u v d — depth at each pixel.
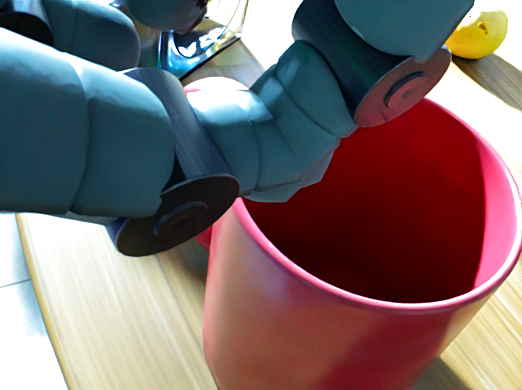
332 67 0.064
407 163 0.179
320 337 0.109
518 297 0.247
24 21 0.056
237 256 0.109
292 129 0.065
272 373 0.125
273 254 0.100
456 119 0.164
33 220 0.160
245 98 0.064
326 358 0.115
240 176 0.059
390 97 0.067
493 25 0.377
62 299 0.147
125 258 0.172
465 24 0.371
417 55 0.063
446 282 0.177
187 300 0.173
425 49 0.062
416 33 0.060
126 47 0.078
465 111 0.347
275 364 0.122
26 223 0.157
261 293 0.108
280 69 0.066
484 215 0.161
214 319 0.135
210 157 0.053
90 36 0.070
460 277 0.168
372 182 0.187
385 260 0.206
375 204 0.193
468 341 0.216
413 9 0.058
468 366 0.207
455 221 0.175
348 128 0.068
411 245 0.194
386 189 0.188
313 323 0.106
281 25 0.327
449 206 0.176
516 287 0.251
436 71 0.072
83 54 0.070
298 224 0.195
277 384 0.128
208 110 0.058
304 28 0.066
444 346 0.134
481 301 0.119
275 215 0.182
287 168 0.067
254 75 0.281
